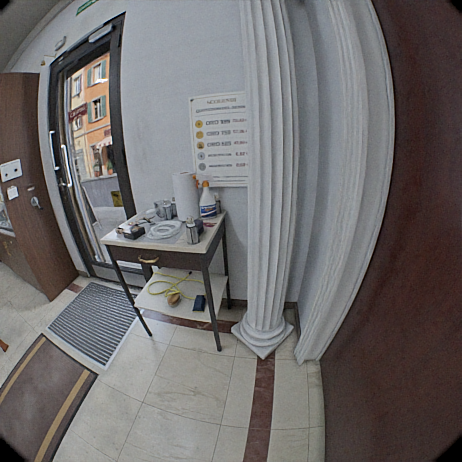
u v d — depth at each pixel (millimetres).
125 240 743
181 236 760
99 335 1025
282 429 515
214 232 791
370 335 451
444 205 219
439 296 208
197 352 999
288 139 572
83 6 445
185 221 875
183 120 882
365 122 362
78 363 763
